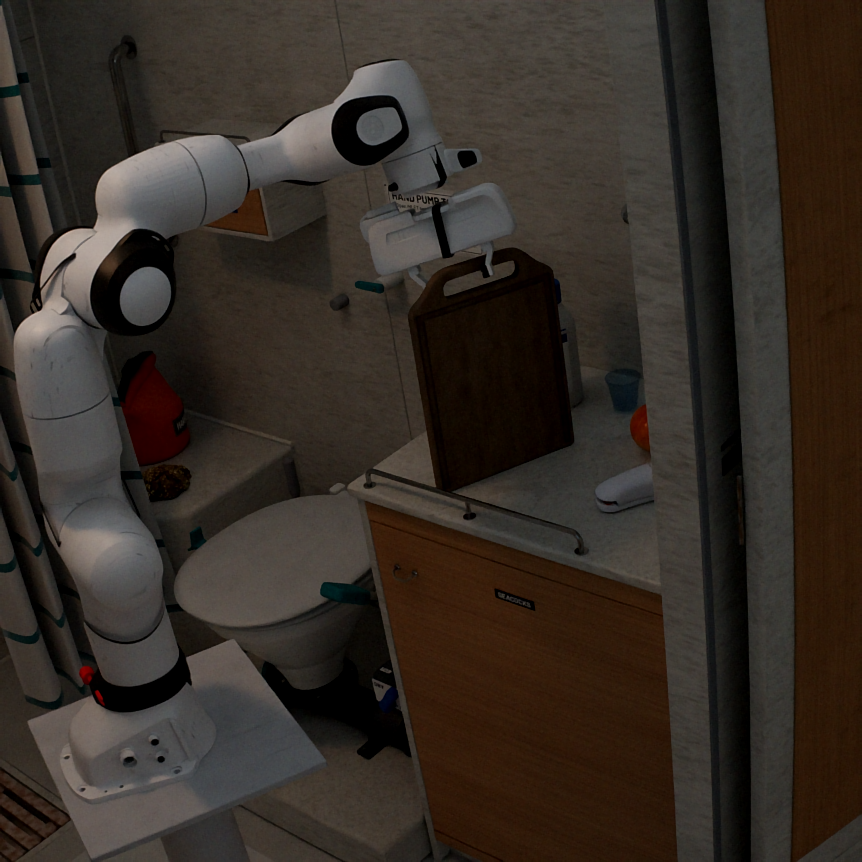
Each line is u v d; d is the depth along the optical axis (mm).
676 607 1623
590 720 2010
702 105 1372
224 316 2945
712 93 1383
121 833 1730
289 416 2954
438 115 2303
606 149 2114
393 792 2522
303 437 2956
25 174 2298
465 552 2020
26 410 1609
